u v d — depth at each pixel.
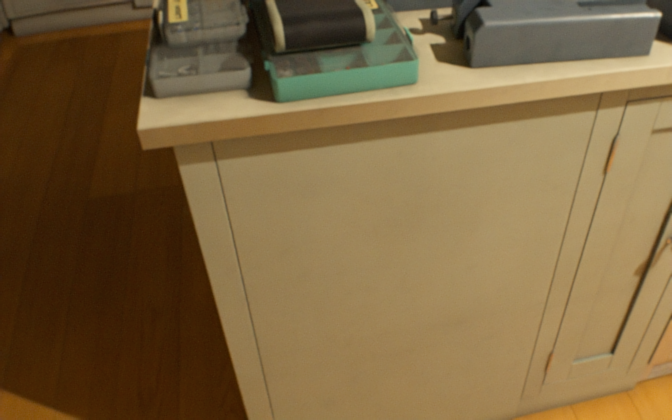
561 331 1.235
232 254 0.894
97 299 1.682
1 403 1.424
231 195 0.826
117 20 2.956
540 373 1.323
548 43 0.804
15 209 1.951
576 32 0.800
